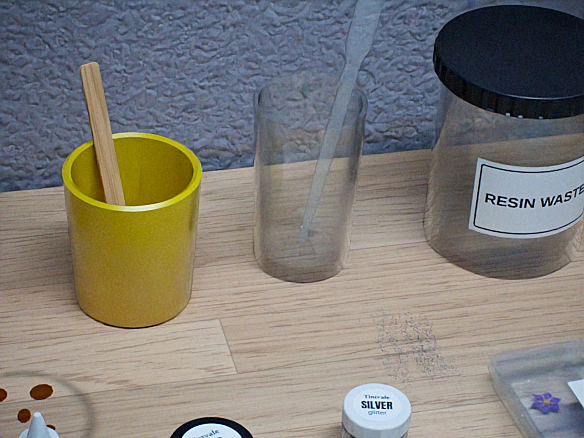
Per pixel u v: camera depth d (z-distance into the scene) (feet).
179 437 2.454
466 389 2.684
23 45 2.927
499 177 2.790
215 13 2.981
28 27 2.909
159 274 2.703
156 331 2.762
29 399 2.620
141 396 2.637
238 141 3.155
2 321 2.764
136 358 2.707
